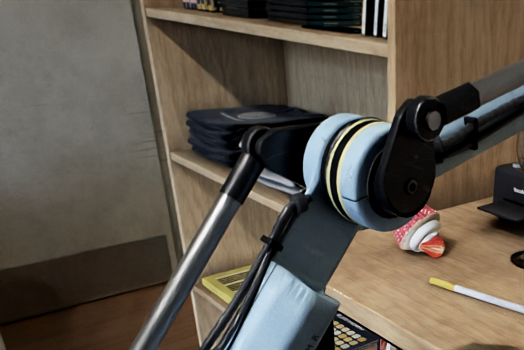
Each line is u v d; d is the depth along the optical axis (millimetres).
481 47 1015
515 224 996
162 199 2723
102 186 2541
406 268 828
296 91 1741
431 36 940
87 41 2324
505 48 1052
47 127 2338
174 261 2862
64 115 2361
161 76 1537
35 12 2189
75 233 2537
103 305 2665
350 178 392
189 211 1710
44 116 2319
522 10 1047
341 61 1560
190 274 417
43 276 2514
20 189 2352
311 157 416
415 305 736
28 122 2293
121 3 2353
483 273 824
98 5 2306
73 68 2326
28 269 2468
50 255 2504
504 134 485
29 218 2407
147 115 2558
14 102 2242
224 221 420
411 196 409
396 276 805
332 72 1599
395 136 382
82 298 2647
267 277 405
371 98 1522
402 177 398
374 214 412
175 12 1359
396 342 704
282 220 405
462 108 392
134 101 2506
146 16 1468
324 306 411
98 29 2334
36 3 2182
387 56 925
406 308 729
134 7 2431
